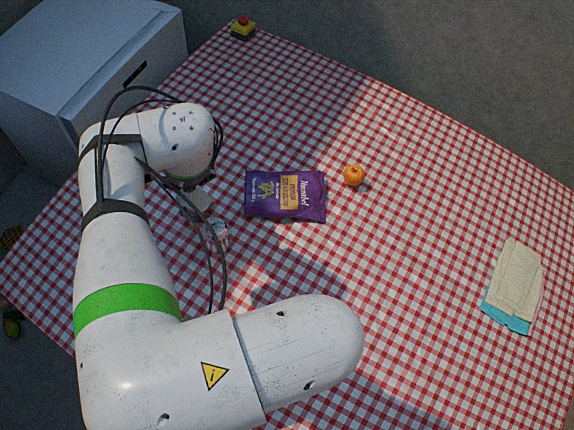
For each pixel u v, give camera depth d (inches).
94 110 53.68
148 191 45.89
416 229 46.05
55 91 52.07
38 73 53.63
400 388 38.13
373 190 47.94
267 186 44.41
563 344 40.71
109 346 13.99
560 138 54.61
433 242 45.47
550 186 50.56
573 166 56.89
